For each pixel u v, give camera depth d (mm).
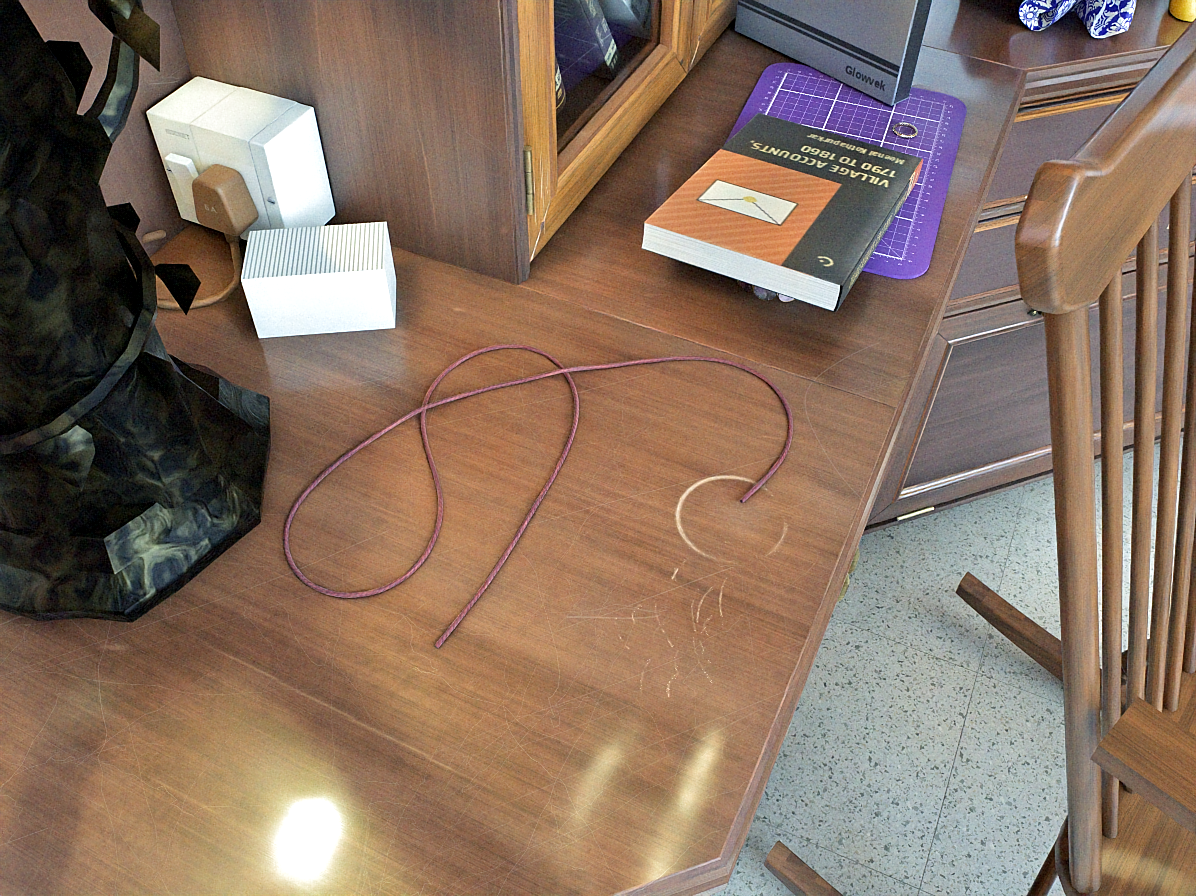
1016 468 1545
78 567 525
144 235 726
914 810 1333
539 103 659
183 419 531
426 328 693
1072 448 578
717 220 693
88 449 488
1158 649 887
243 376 660
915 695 1444
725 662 528
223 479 560
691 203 708
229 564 564
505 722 504
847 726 1411
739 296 718
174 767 485
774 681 521
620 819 473
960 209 791
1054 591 1562
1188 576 896
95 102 472
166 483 529
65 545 521
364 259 661
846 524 588
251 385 655
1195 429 806
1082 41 980
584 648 532
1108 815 892
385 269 660
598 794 481
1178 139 568
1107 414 630
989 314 1242
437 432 630
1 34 387
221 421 559
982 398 1387
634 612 547
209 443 552
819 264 660
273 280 651
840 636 1506
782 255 665
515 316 702
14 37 391
